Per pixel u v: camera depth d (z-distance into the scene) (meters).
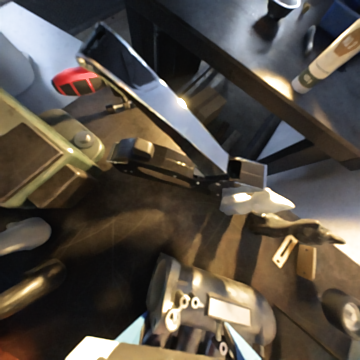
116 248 0.202
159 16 0.392
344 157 0.368
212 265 0.215
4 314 0.122
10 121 0.126
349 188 0.418
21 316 0.169
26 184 0.120
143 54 0.590
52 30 0.354
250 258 0.227
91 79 0.179
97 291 0.186
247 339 0.144
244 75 0.369
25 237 0.159
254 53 0.359
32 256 0.185
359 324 0.187
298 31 0.416
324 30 0.439
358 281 0.244
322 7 0.475
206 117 1.118
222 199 0.240
